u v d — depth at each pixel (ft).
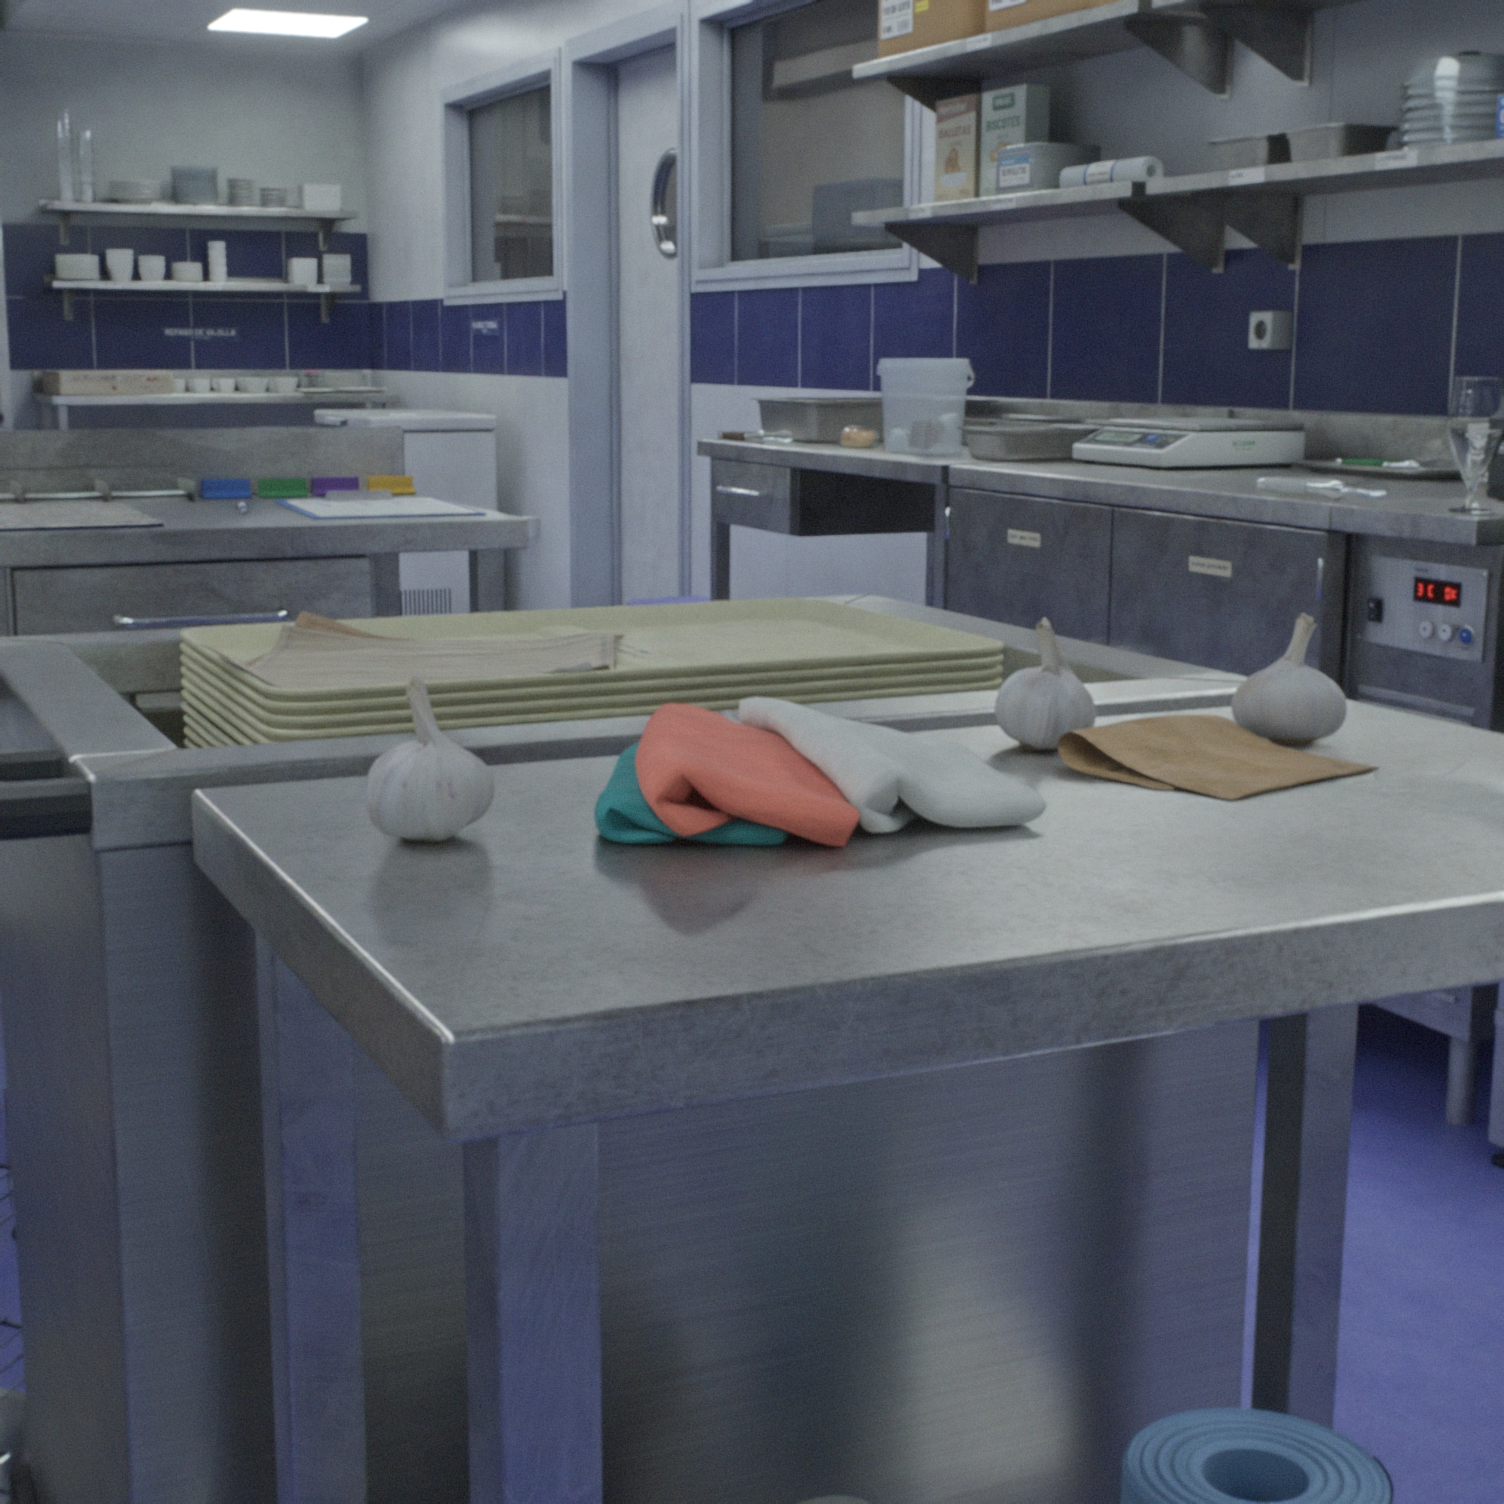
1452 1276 8.739
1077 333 16.506
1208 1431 4.160
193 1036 3.901
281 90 33.526
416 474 27.834
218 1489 4.067
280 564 8.929
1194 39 14.482
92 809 3.746
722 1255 4.448
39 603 8.551
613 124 25.965
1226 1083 4.938
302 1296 3.632
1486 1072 11.207
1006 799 3.331
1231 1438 4.138
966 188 16.888
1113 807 3.507
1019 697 3.936
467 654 5.119
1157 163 14.496
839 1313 4.595
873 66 17.077
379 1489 4.208
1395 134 13.228
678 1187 4.377
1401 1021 12.051
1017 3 15.221
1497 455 10.566
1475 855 3.185
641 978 2.547
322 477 10.615
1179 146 15.187
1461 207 12.772
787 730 3.470
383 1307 4.147
